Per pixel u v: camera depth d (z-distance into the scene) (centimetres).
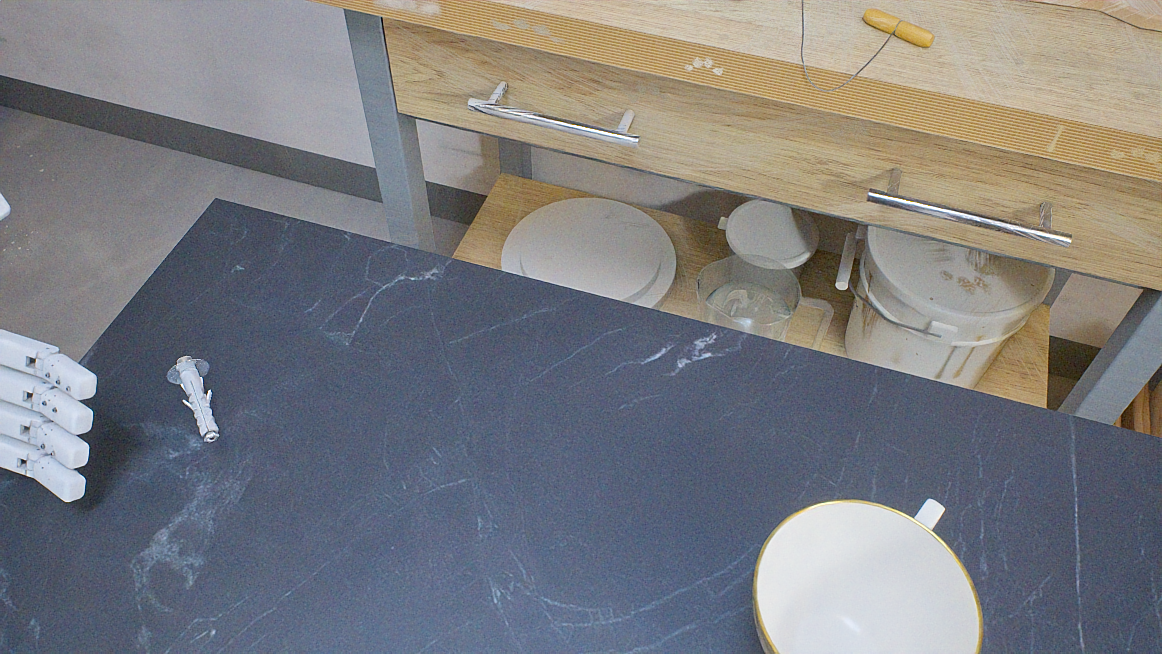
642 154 92.7
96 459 54.1
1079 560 50.7
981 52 77.4
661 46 79.2
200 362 56.3
